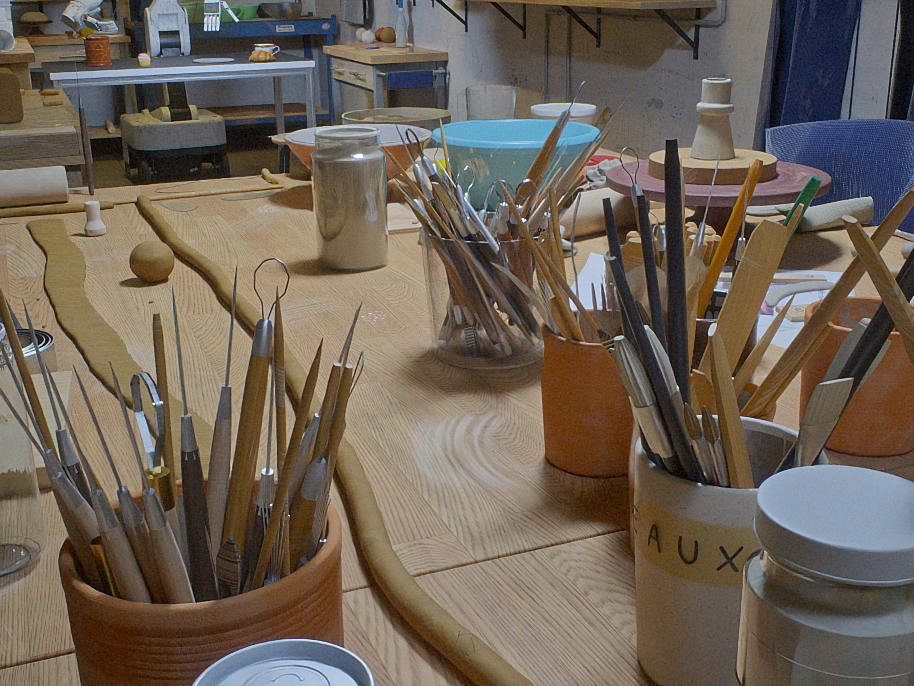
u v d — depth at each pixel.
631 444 0.686
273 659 0.350
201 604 0.436
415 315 1.204
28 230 1.636
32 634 0.633
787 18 3.131
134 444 0.412
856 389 0.537
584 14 4.257
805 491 0.418
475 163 1.604
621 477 0.815
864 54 2.930
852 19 2.934
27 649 0.619
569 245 1.429
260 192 1.881
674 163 0.547
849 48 2.955
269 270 1.395
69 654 0.615
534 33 4.717
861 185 1.803
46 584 0.685
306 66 5.460
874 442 0.833
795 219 0.807
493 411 0.940
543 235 0.816
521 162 1.582
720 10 3.485
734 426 0.500
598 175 1.768
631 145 4.101
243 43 7.770
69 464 0.480
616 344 0.498
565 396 0.799
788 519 0.397
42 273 1.399
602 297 0.739
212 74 5.306
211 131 6.179
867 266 0.456
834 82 2.998
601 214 1.525
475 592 0.669
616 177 1.441
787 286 1.269
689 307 0.704
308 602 0.465
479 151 1.568
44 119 3.029
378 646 0.617
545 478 0.815
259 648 0.350
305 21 7.222
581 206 1.505
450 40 5.607
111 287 1.331
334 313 1.216
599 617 0.641
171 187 1.945
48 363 1.034
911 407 0.828
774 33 2.996
